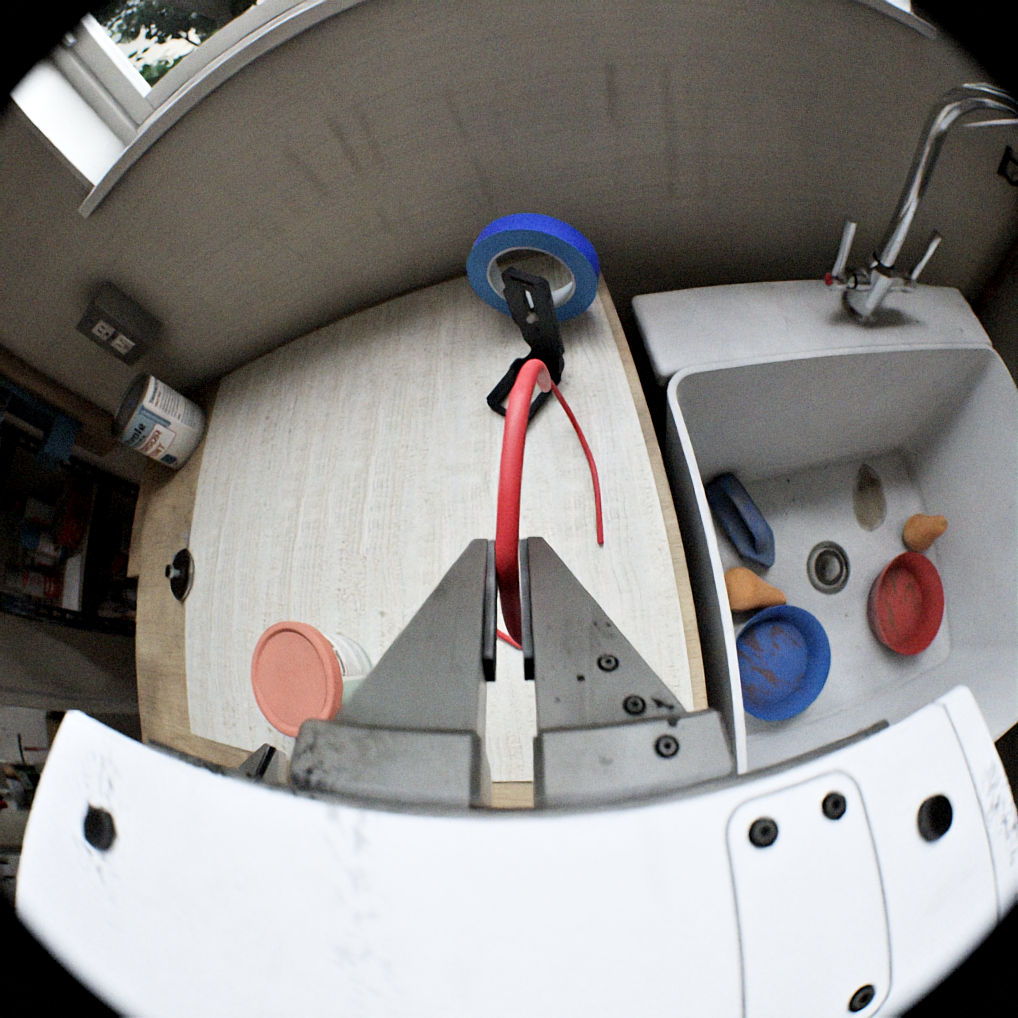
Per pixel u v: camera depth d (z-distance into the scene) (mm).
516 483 84
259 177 267
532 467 342
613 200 362
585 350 366
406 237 388
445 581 82
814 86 171
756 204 345
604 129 277
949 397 374
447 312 425
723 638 290
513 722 282
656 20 153
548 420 352
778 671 503
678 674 265
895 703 372
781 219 359
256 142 229
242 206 291
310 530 381
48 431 430
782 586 543
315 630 274
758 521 517
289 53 153
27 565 566
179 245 301
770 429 466
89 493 664
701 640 404
